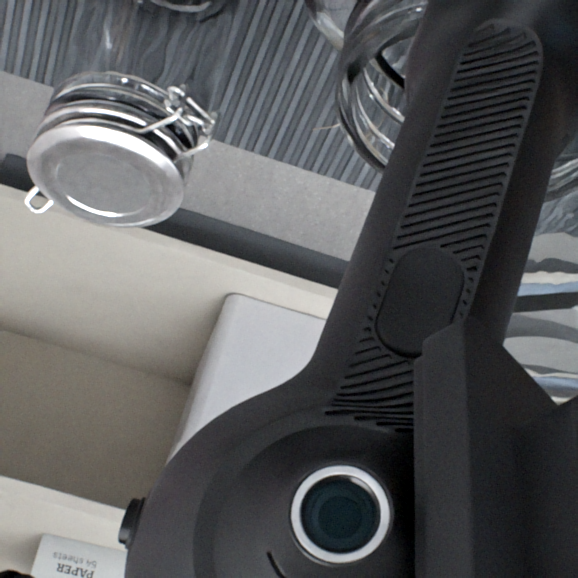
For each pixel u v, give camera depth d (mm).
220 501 148
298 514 132
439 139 188
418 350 166
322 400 155
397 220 179
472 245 177
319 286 2037
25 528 1857
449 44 203
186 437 1915
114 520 1796
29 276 2112
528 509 138
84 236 2005
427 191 182
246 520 143
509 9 201
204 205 2070
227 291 2060
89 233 1997
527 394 155
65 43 552
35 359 2242
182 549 149
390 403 160
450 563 128
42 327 2225
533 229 194
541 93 197
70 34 548
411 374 165
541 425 145
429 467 138
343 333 169
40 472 2156
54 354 2255
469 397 142
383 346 166
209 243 2067
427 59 209
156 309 2130
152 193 460
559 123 204
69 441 2193
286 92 555
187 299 2094
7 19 546
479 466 136
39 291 2141
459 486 134
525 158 190
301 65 541
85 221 1977
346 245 2094
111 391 2253
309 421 151
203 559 146
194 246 2009
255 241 2091
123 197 464
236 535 144
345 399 158
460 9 205
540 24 201
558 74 203
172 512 154
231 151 1961
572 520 134
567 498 136
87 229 1990
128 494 2180
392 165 193
